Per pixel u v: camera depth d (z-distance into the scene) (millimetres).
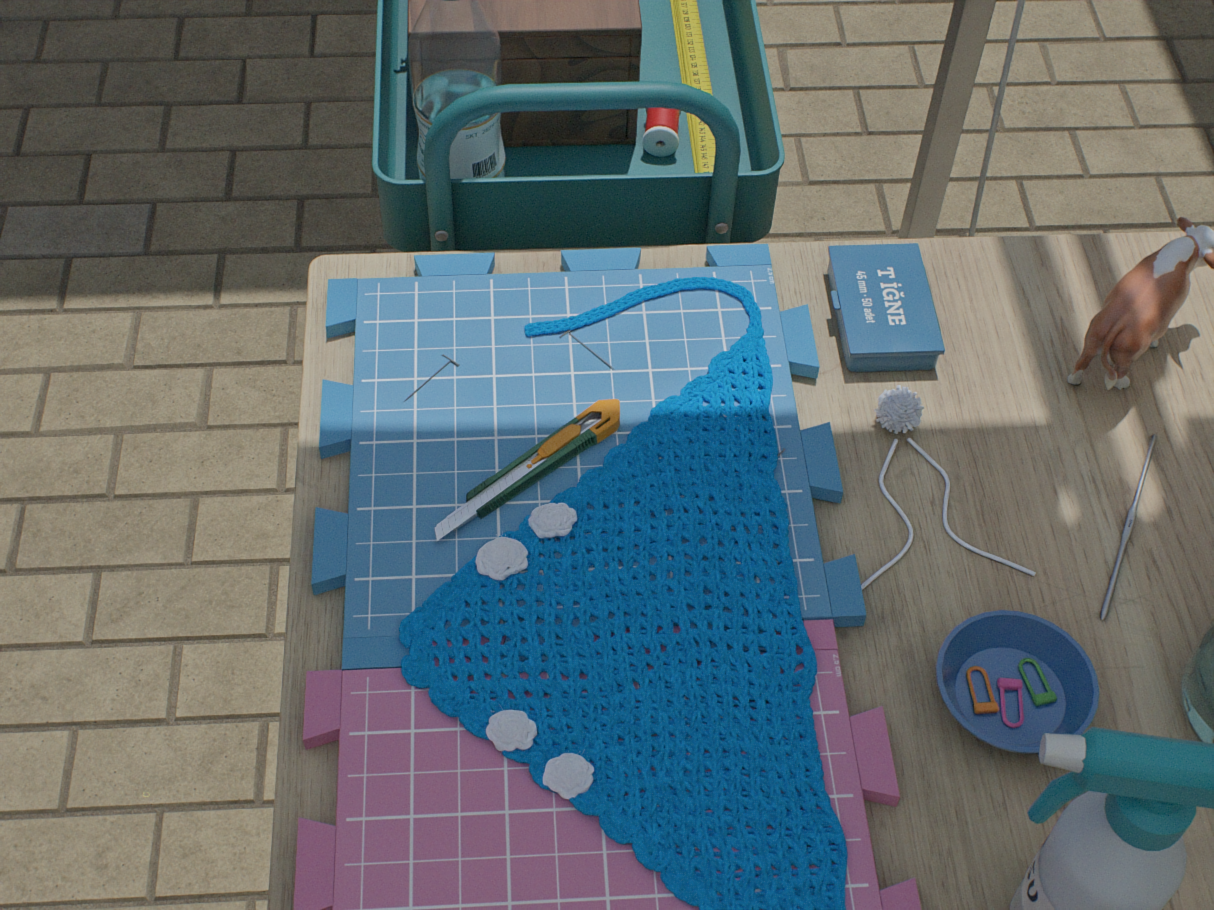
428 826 844
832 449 999
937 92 1690
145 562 1845
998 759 889
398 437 999
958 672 917
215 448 1945
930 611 946
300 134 2286
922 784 879
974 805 872
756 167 1245
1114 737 679
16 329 2052
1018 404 1043
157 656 1770
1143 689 918
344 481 993
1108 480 1008
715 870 830
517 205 1151
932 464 1010
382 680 896
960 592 955
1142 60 2432
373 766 864
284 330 2062
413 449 993
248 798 1672
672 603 924
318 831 841
